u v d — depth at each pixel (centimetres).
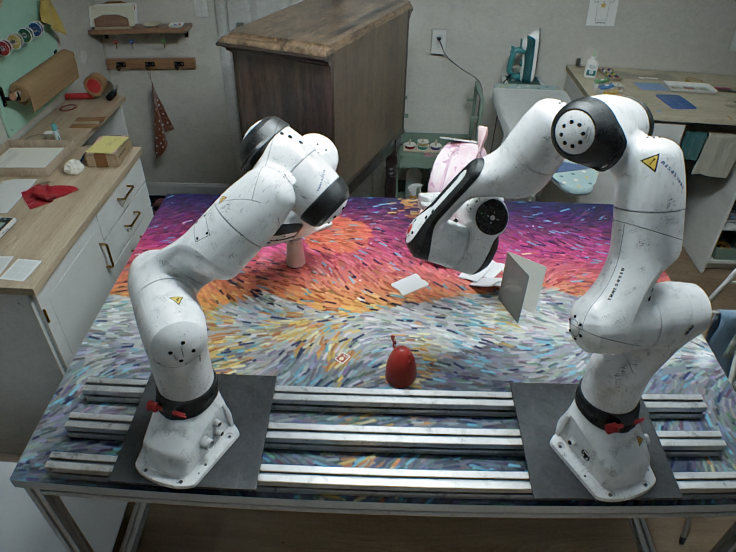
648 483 109.0
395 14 235.6
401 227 188.7
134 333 148.8
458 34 299.7
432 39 298.9
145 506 177.4
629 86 282.0
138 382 130.4
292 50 197.6
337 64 202.5
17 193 202.6
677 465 118.2
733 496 110.9
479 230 115.2
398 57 251.6
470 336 149.1
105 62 315.4
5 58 225.3
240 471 112.0
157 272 97.4
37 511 170.2
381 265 172.5
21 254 173.6
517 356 143.5
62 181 209.9
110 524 168.0
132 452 114.9
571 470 112.3
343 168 231.9
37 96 233.1
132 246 230.7
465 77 313.7
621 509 111.9
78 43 284.8
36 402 193.7
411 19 296.2
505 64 308.0
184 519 197.2
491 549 189.8
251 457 114.6
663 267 89.9
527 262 149.0
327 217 102.0
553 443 116.4
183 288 96.8
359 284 165.4
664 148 86.0
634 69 303.5
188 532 193.4
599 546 189.9
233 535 193.0
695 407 125.4
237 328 150.8
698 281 304.3
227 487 109.2
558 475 111.6
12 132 234.1
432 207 117.4
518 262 150.7
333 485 111.0
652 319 92.4
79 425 120.5
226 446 115.5
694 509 111.8
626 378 101.1
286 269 170.7
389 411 128.6
